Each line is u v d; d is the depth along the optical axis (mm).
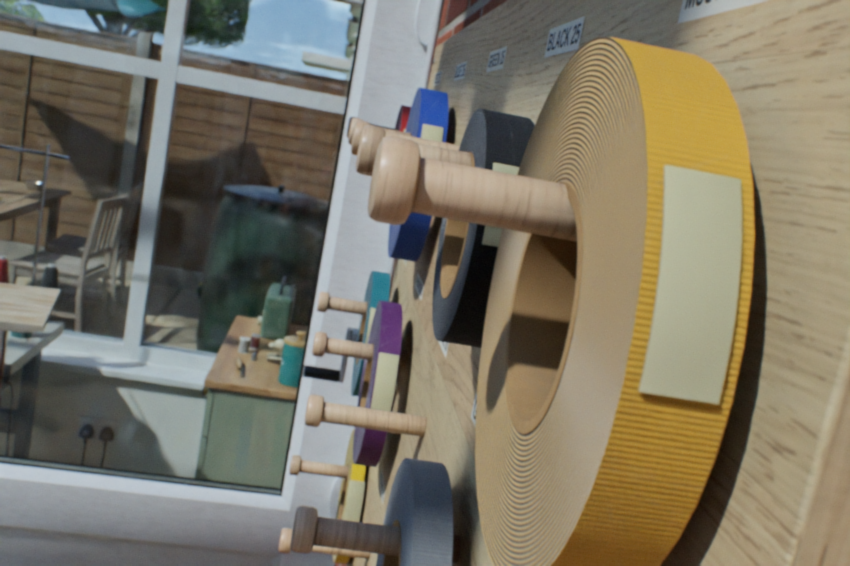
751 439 204
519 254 309
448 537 444
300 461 1082
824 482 178
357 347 862
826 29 201
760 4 236
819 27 204
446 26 1178
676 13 297
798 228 199
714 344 192
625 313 197
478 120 447
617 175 218
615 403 194
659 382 191
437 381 662
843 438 177
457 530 504
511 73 573
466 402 540
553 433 235
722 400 195
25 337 2935
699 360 191
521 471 260
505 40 616
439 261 502
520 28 568
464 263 418
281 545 887
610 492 201
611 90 235
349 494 1025
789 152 208
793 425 188
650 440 196
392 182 247
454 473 540
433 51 1200
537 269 303
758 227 217
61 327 3165
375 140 438
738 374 215
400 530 485
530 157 317
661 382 191
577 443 215
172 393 3343
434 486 468
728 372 194
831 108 194
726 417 196
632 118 214
